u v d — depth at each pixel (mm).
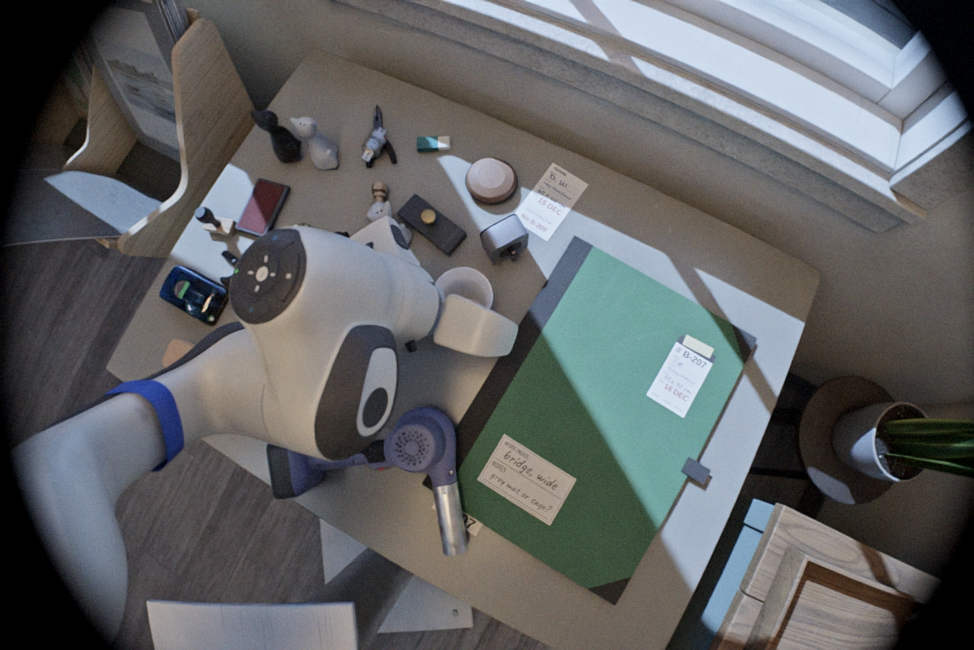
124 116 998
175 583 1315
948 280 596
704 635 605
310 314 290
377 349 334
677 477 616
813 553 559
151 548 1338
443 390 660
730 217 771
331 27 802
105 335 1490
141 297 1513
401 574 1118
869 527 992
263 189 722
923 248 575
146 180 1041
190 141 766
